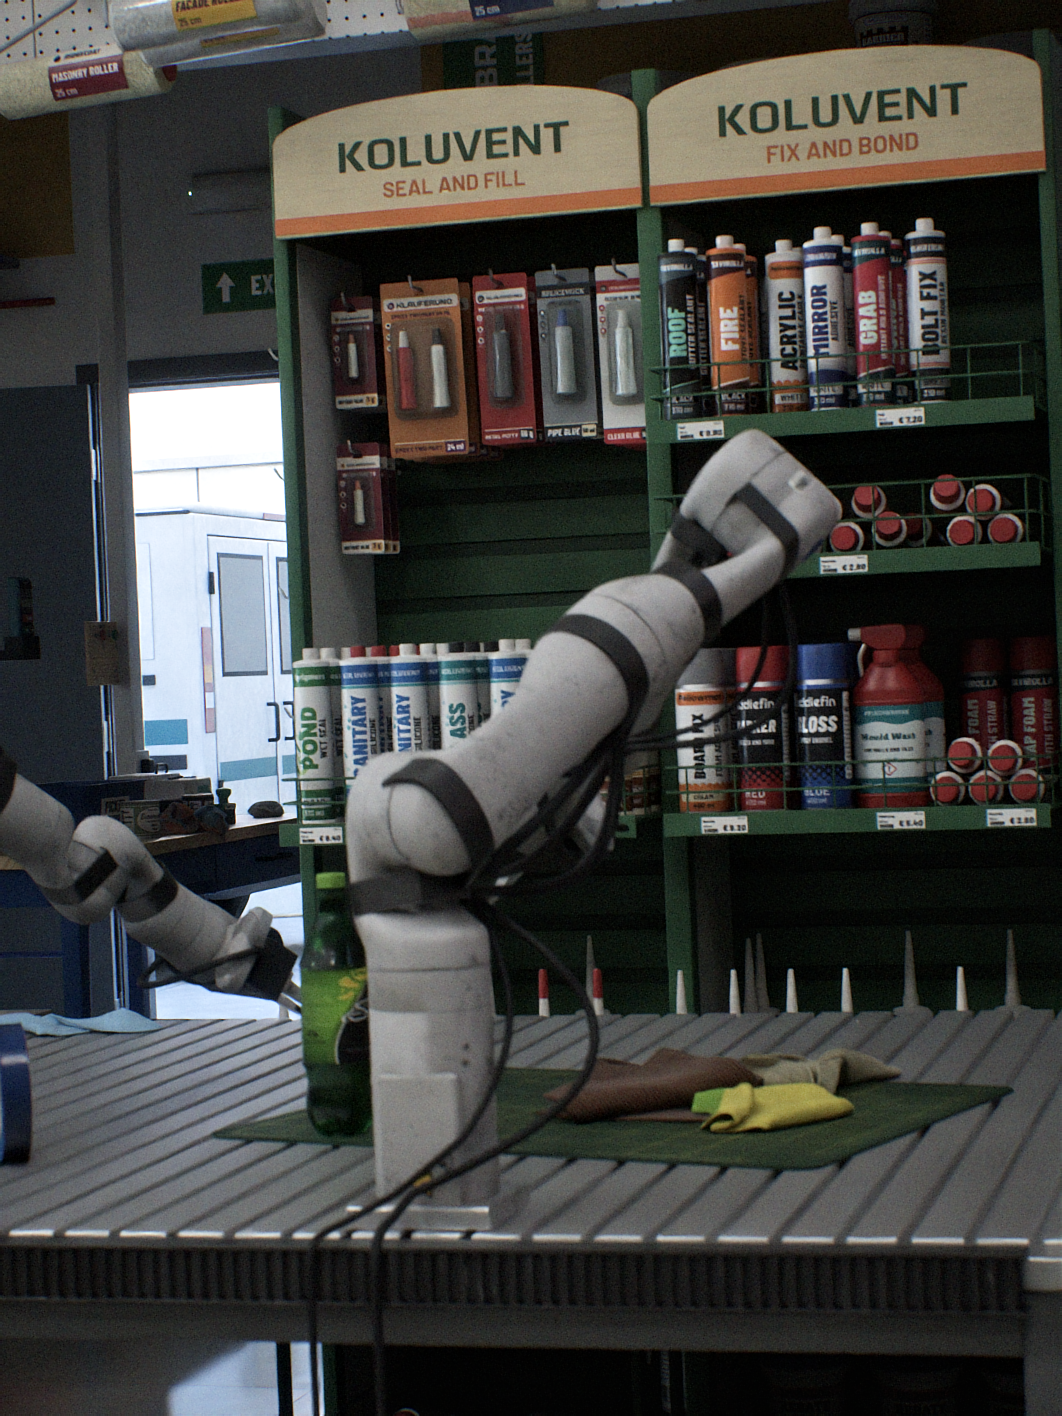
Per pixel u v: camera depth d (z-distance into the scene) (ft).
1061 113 12.187
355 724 12.409
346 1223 6.899
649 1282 6.696
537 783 7.142
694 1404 12.433
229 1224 7.175
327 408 13.219
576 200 12.402
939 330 11.672
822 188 12.106
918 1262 6.537
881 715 11.887
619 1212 7.211
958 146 11.943
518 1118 8.626
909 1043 9.990
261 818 23.346
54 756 28.524
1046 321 11.904
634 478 13.381
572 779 7.387
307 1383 16.261
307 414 12.972
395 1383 13.608
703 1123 8.307
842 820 11.767
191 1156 8.236
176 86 28.428
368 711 12.415
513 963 13.597
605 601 7.399
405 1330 6.986
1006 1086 8.851
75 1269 7.061
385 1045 7.045
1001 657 12.525
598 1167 7.770
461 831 6.955
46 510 28.492
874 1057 9.678
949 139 11.953
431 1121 6.997
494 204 12.505
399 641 13.718
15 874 19.678
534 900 13.561
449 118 12.557
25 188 28.908
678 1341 6.816
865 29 25.726
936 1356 12.790
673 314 11.963
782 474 7.716
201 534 38.006
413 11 12.488
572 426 12.798
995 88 11.895
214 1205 7.446
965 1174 7.435
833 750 11.843
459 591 13.629
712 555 7.876
